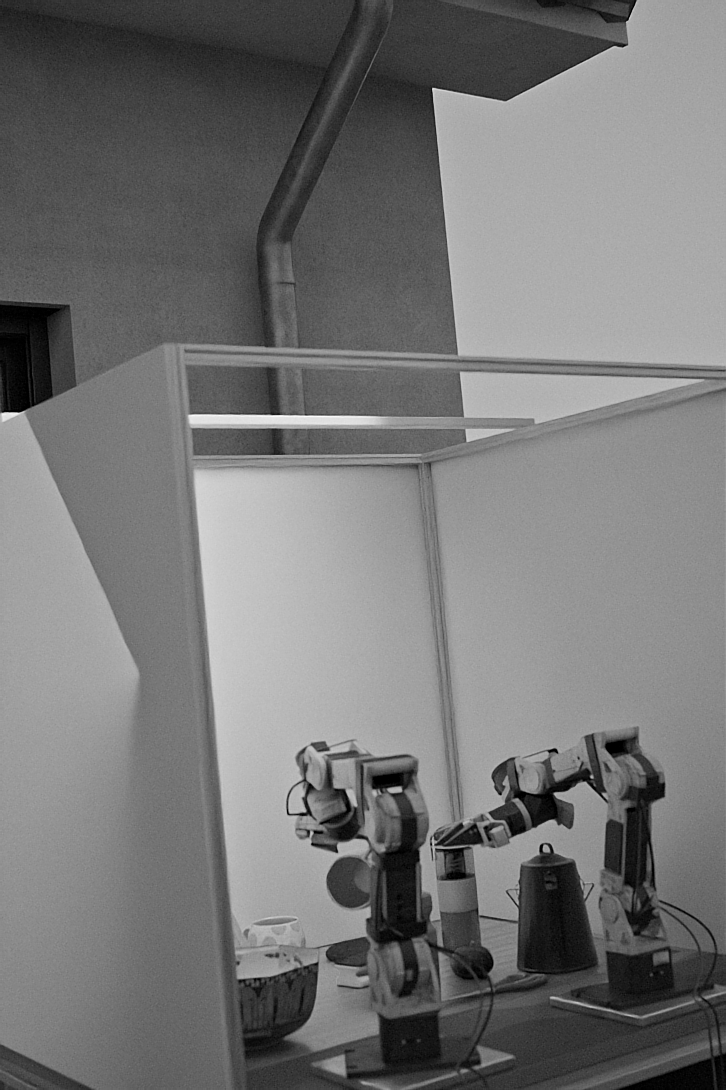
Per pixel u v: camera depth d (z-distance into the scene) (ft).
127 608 6.347
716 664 8.314
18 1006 7.596
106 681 6.553
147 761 6.245
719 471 8.240
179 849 6.033
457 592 10.229
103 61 10.599
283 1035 7.239
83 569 6.710
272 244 10.921
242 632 9.525
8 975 7.696
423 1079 6.375
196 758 5.880
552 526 9.398
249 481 9.671
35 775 7.282
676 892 8.636
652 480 8.664
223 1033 5.790
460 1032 7.247
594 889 9.210
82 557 6.714
